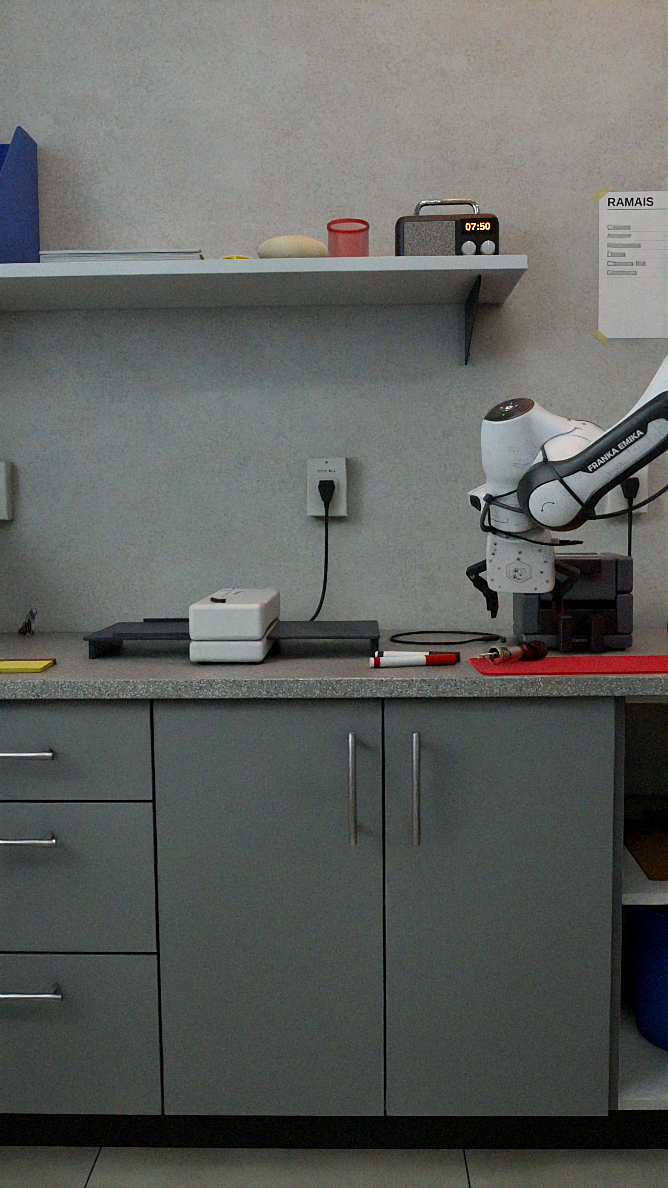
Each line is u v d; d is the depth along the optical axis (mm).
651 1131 1599
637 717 2061
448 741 1485
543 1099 1525
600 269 2026
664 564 2072
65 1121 1620
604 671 1469
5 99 2028
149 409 2071
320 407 2063
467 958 1510
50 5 2011
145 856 1509
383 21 1999
